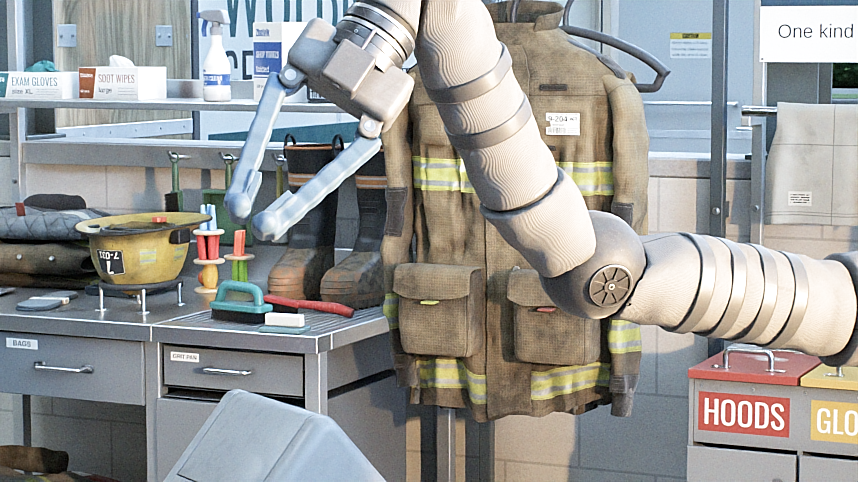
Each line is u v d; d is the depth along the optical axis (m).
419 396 4.278
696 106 10.837
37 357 4.484
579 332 3.966
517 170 1.628
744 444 4.047
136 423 5.350
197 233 4.826
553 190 1.654
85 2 6.062
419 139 4.163
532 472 4.852
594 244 1.679
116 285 4.483
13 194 5.361
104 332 4.373
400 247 4.218
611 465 4.759
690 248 1.737
